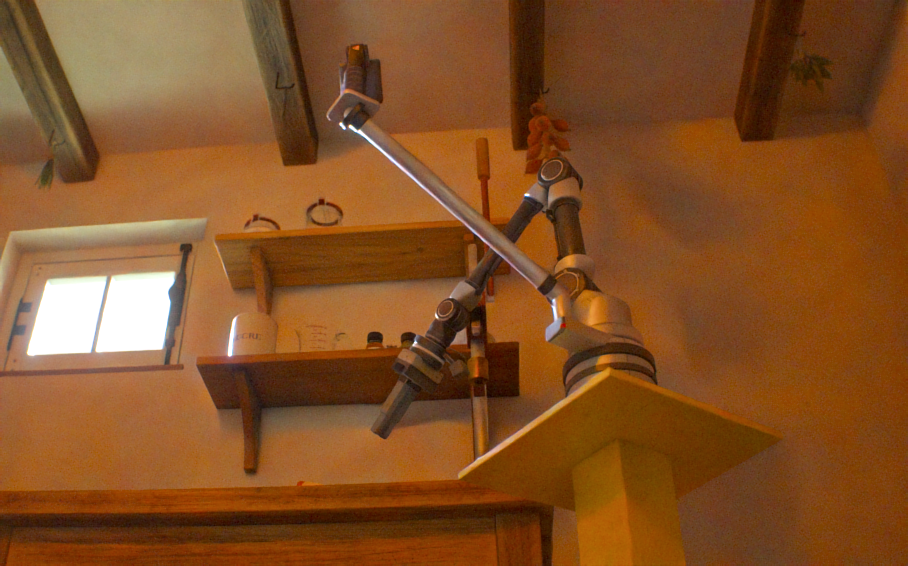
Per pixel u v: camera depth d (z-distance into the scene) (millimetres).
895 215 2628
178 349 2627
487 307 2532
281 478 2277
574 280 1592
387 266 2544
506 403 2361
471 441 2306
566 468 1435
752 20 2589
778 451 2232
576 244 1663
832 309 2457
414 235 2451
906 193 2582
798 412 2289
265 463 2303
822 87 2358
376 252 2500
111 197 2856
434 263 2538
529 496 1505
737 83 2785
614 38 2658
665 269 2568
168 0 2525
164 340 2650
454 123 2900
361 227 2445
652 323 2469
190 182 2868
